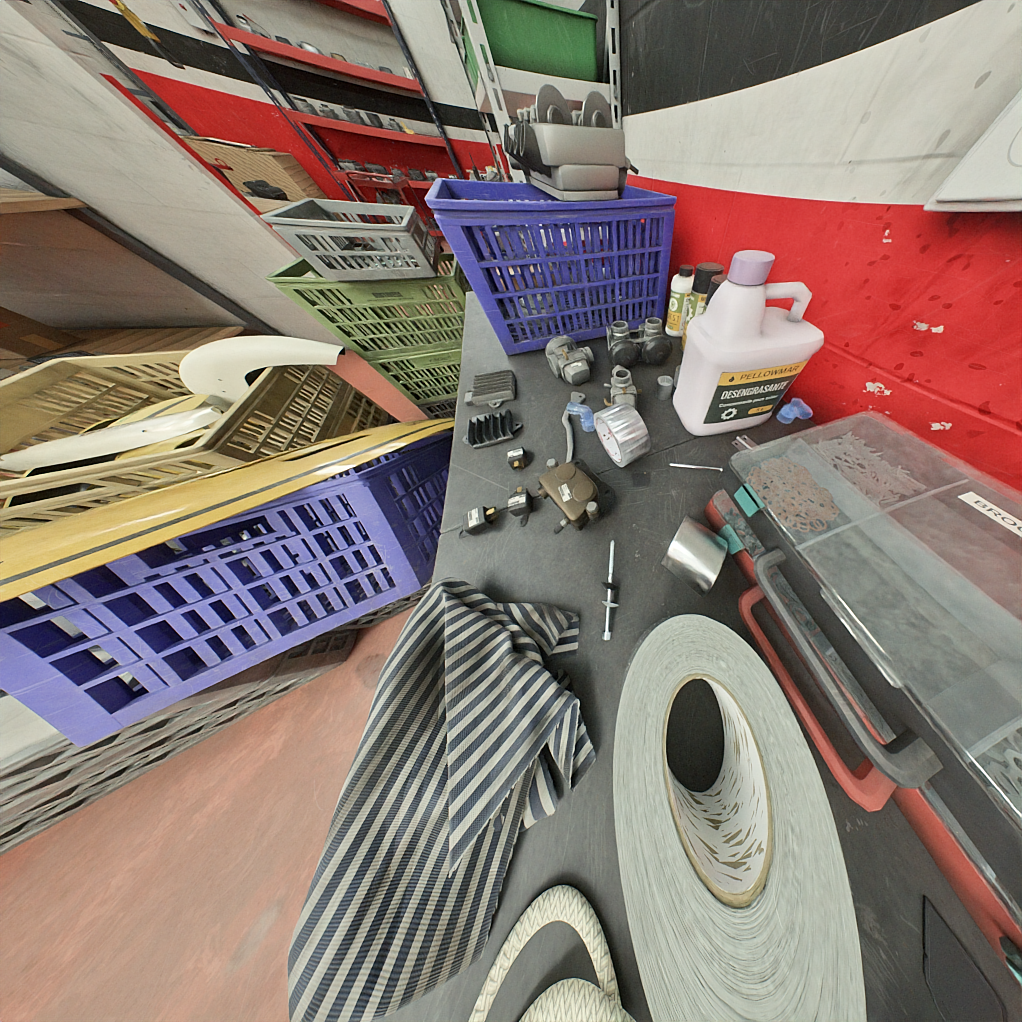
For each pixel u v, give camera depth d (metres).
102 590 0.431
